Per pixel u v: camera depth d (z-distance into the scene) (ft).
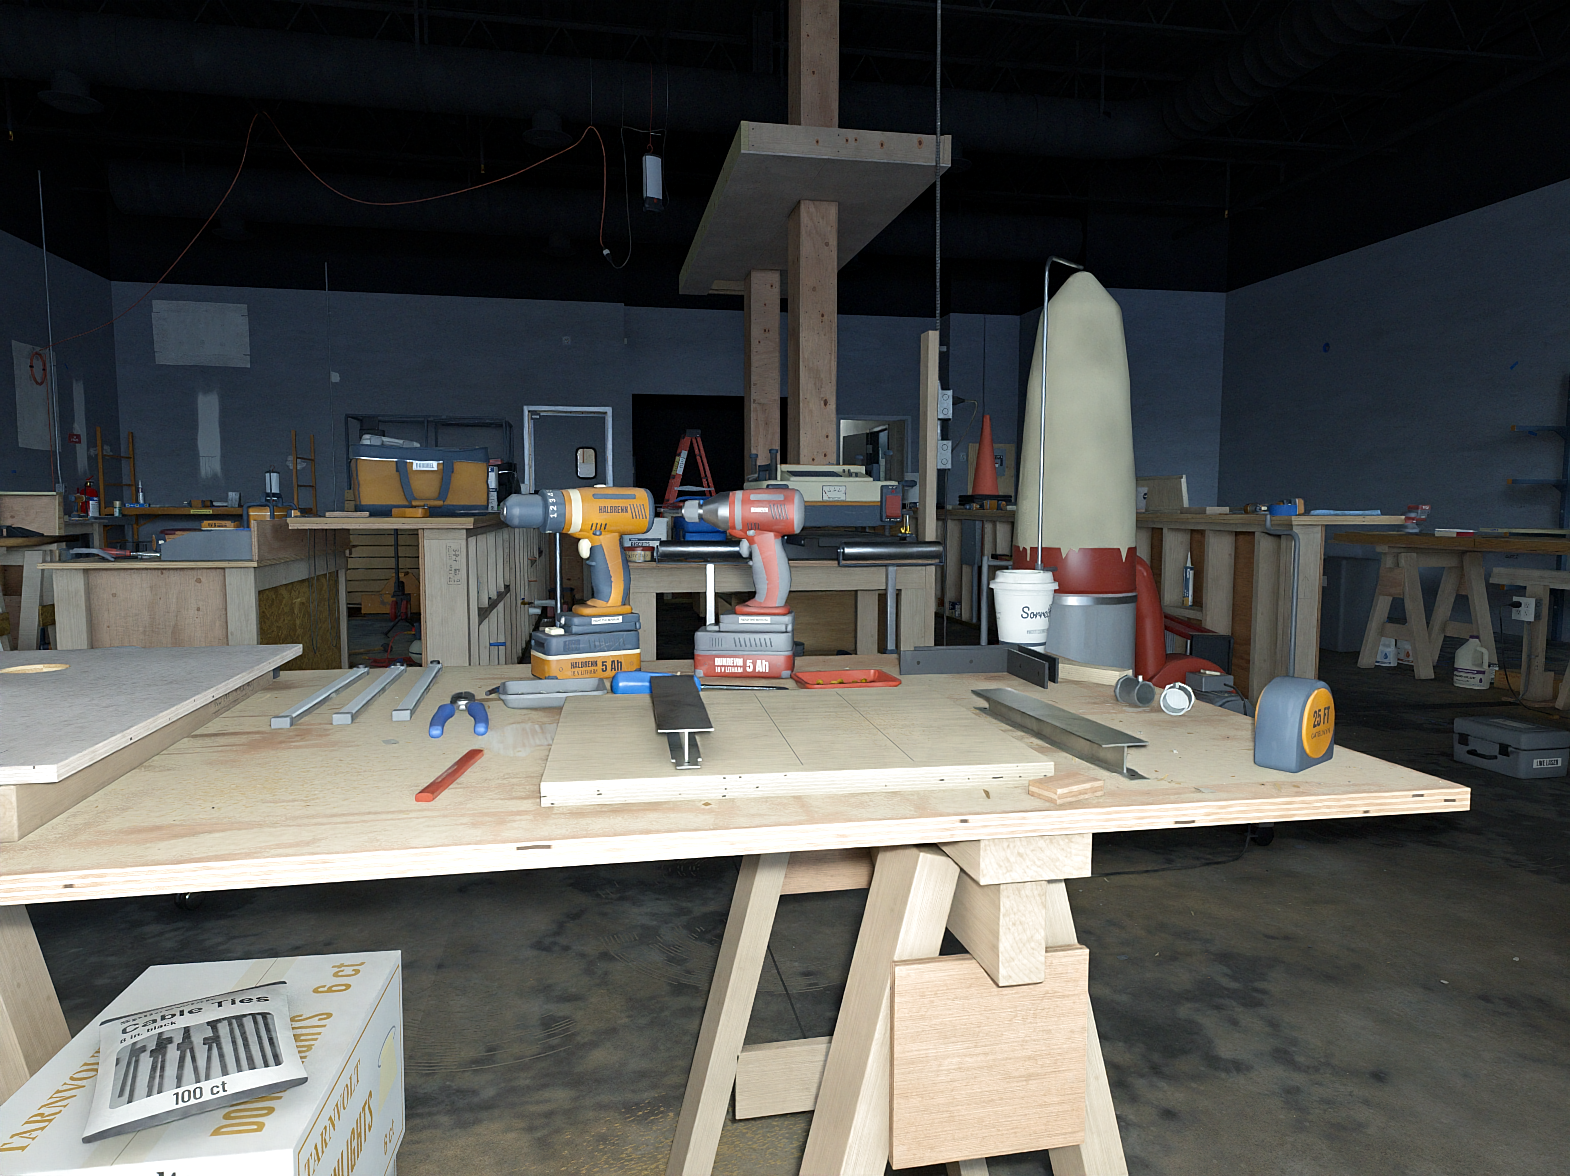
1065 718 3.054
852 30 25.061
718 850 2.264
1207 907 8.247
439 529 11.533
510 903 8.290
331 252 36.644
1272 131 32.197
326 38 21.296
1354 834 10.088
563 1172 4.978
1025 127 24.175
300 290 36.556
